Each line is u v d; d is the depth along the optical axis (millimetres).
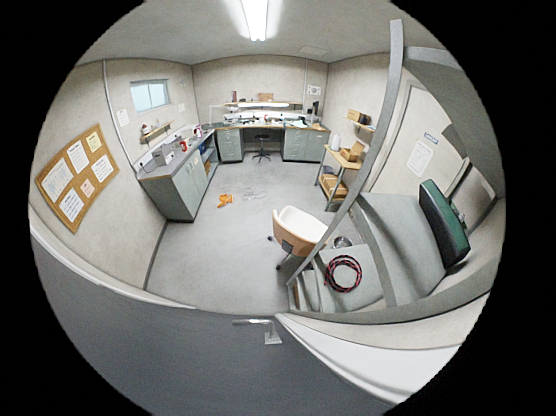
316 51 1069
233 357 125
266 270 1339
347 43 558
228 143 2441
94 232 472
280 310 1043
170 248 1433
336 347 110
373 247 209
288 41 873
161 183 1170
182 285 1137
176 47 564
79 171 285
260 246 1538
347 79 1254
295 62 1593
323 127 2384
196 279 1212
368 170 222
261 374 77
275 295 1152
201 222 1748
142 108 919
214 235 1618
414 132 585
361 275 462
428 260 145
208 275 1261
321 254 561
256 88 2057
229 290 1170
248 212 1891
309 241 774
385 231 216
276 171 2618
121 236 815
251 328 405
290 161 2887
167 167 1198
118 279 636
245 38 786
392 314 109
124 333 57
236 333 305
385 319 119
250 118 2571
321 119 2555
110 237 663
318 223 1251
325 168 2405
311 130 2267
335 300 412
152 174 1123
